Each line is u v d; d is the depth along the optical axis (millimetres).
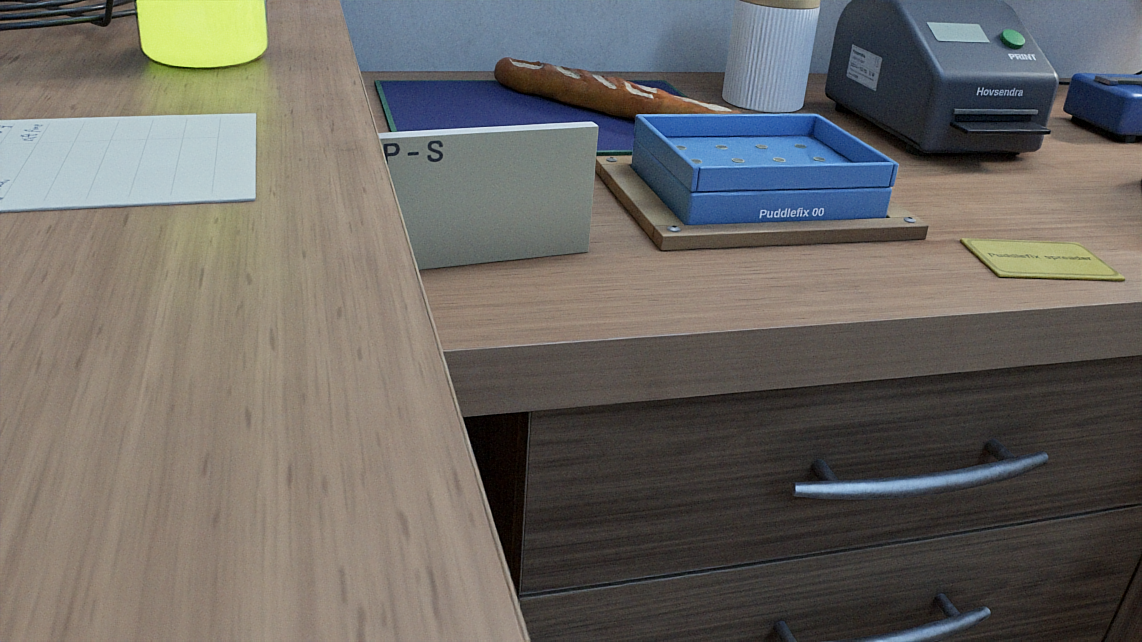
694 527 595
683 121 673
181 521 189
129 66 488
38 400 222
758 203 596
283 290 279
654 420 547
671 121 671
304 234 315
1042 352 558
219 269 288
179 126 402
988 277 575
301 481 203
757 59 849
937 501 642
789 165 589
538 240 550
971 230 643
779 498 602
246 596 173
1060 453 653
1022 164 786
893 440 604
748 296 529
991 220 663
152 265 288
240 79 477
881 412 590
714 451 569
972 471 590
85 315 258
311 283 284
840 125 848
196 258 294
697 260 567
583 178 543
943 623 662
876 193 615
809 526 621
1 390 224
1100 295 564
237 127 406
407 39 915
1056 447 649
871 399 583
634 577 602
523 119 786
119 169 354
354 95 464
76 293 269
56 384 228
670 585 614
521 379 474
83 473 200
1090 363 619
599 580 595
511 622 172
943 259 595
